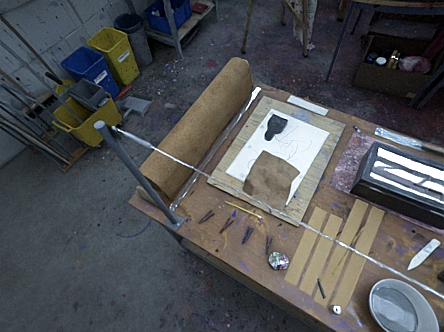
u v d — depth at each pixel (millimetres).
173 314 1707
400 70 2221
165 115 2499
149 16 2667
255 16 3121
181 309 1718
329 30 2914
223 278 1788
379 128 1235
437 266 952
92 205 2108
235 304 1710
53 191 2192
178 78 2721
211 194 1136
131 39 2555
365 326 879
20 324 1757
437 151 1140
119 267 1868
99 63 2308
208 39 2981
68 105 2207
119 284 1815
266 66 2717
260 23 3054
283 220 1058
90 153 2348
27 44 2049
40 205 2139
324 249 1000
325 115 1294
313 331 1615
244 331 1638
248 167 1172
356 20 2730
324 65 2668
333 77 2583
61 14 2222
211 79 2683
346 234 1020
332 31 2902
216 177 1160
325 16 3031
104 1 2461
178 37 2649
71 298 1795
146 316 1712
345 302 914
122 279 1829
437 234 1001
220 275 1798
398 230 1015
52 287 1838
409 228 1016
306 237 1025
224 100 1194
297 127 1257
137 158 2291
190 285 1782
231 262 999
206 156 1220
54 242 1986
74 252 1940
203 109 1135
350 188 1104
